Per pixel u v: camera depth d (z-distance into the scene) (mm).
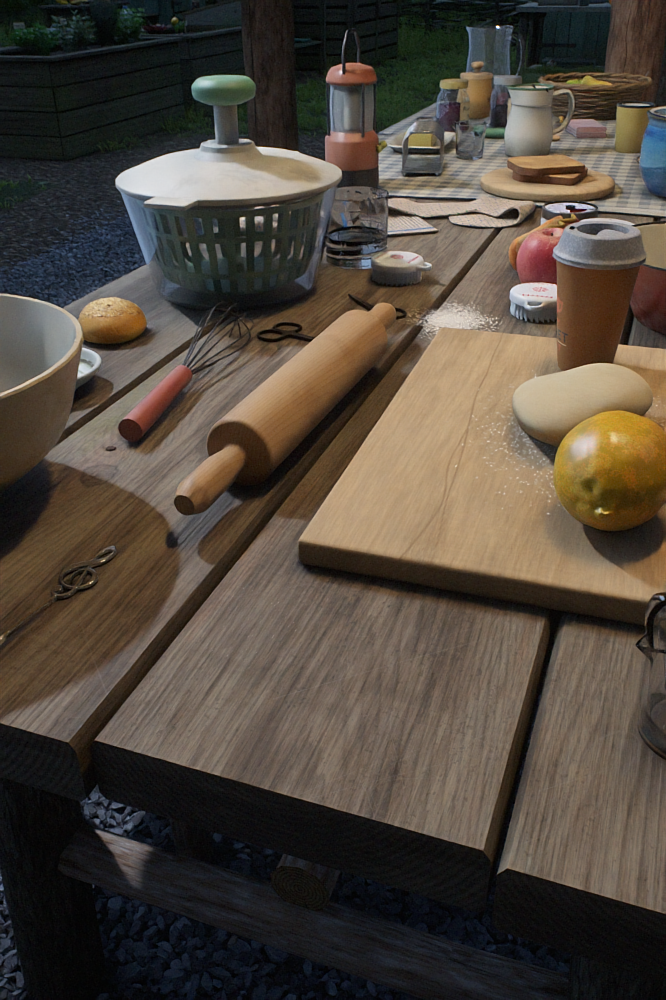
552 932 412
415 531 601
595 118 2184
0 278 3705
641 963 402
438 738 470
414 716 484
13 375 741
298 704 493
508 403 771
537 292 1000
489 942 1188
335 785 445
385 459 688
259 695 500
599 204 1459
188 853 1269
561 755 458
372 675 512
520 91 1745
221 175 975
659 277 899
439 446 705
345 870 453
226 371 894
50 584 591
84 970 1102
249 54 3936
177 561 611
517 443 707
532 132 1767
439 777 448
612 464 554
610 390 678
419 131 1607
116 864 981
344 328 831
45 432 620
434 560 572
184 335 980
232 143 1031
